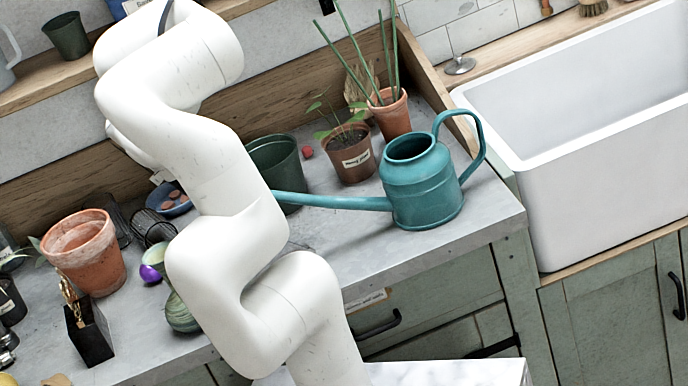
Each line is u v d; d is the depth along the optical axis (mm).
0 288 1645
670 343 1952
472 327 1696
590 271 1788
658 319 1914
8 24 1771
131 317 1672
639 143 1663
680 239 1797
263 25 1886
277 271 1150
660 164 1702
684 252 1817
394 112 1747
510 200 1571
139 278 1760
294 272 1145
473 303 1672
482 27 1988
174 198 1930
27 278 1895
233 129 1972
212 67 1068
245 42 1897
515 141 2011
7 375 1601
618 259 1788
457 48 2002
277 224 1107
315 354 1197
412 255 1544
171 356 1549
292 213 1758
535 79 1940
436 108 1832
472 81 1934
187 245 1057
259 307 1116
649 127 1648
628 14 1934
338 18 1914
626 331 1912
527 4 1982
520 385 1331
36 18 1777
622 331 1909
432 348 1702
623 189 1714
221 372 1619
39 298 1822
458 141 1754
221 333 1100
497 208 1566
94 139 1938
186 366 1557
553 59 1924
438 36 1976
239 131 1977
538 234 1734
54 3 1769
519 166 1654
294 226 1721
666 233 1777
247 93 1934
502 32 2005
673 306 1893
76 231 1763
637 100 2024
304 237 1685
